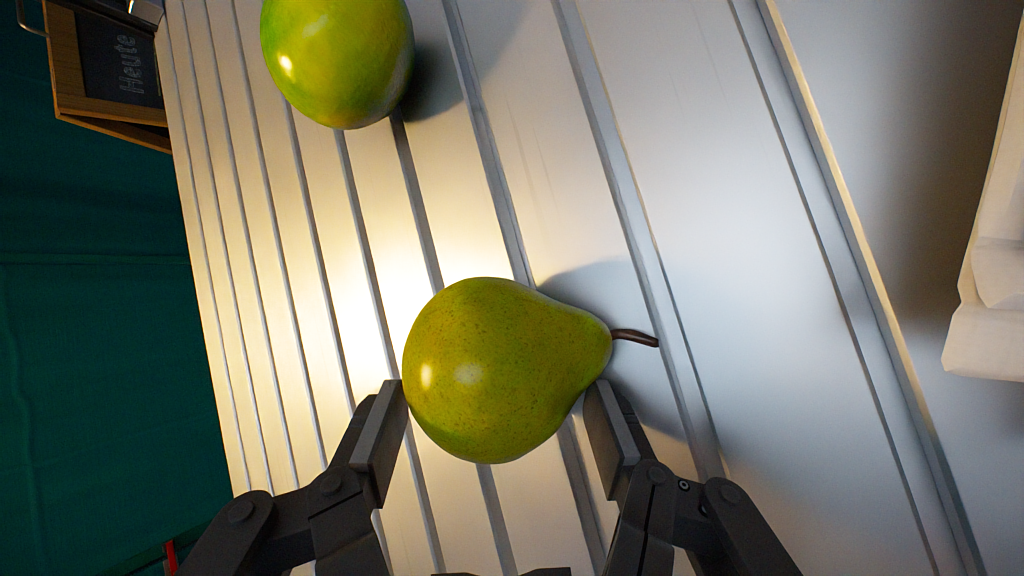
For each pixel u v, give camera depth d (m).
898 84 0.095
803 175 0.116
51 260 0.938
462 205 0.181
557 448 0.159
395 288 0.213
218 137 0.344
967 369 0.060
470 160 0.176
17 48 1.006
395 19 0.153
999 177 0.056
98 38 0.752
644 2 0.128
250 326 0.329
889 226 0.098
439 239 0.191
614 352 0.142
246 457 0.355
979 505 0.091
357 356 0.239
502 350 0.101
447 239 0.188
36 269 0.920
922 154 0.093
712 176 0.120
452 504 0.198
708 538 0.091
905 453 0.107
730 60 0.115
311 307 0.267
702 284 0.124
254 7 0.289
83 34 0.736
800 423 0.111
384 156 0.211
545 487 0.164
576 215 0.148
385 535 0.234
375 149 0.215
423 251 0.199
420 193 0.209
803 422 0.111
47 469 0.841
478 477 0.186
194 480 1.050
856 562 0.106
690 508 0.092
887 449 0.101
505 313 0.108
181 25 0.382
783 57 0.112
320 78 0.148
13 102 0.973
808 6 0.104
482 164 0.172
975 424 0.091
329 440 0.265
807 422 0.110
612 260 0.141
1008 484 0.088
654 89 0.128
